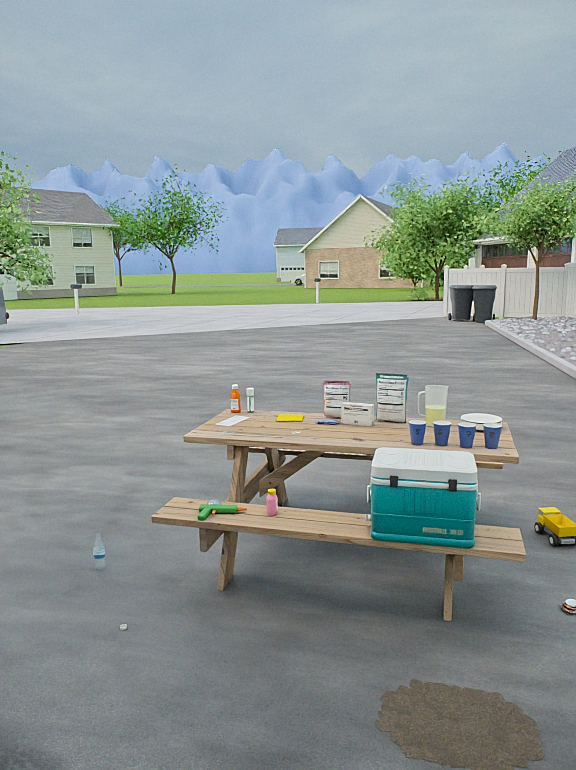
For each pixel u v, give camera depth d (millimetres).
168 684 2445
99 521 4065
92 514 4185
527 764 2023
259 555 3541
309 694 2374
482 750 2081
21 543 3751
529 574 3270
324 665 2546
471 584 3177
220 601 3054
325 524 2930
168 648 2679
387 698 2340
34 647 2703
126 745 2133
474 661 2556
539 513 3783
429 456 2800
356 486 4639
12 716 2282
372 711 2277
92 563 3477
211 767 2032
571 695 2344
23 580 3297
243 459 3407
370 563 3422
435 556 3492
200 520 3002
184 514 3080
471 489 2597
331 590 3141
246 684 2437
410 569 3346
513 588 3131
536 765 2018
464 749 2087
